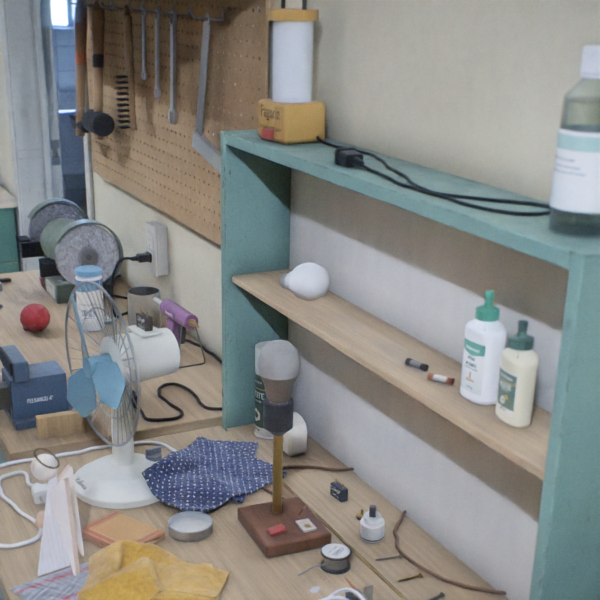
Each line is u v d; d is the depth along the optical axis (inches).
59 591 52.74
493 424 45.91
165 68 83.84
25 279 105.85
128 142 95.29
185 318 81.49
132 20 89.23
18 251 152.18
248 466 65.66
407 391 50.26
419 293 55.73
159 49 84.38
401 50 54.47
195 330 89.27
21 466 66.04
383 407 61.12
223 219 66.64
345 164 53.14
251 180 66.30
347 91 60.11
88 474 62.70
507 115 47.51
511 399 45.33
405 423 59.12
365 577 54.33
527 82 45.93
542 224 41.61
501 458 51.29
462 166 51.19
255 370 69.21
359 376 63.20
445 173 52.06
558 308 45.76
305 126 59.94
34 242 101.57
